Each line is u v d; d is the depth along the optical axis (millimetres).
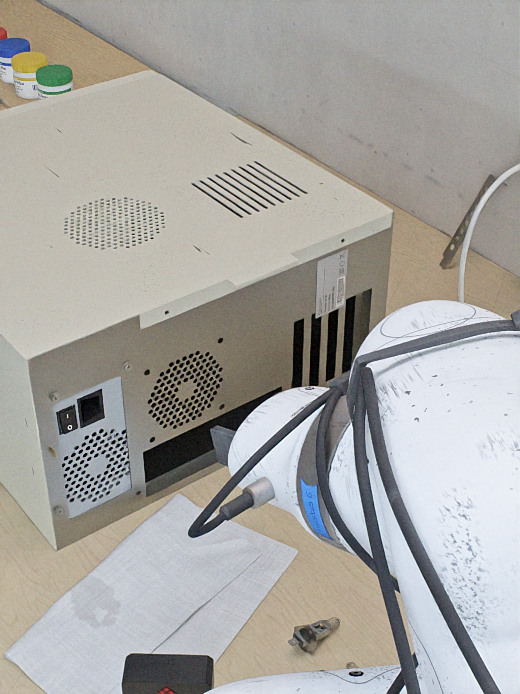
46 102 1149
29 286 864
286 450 489
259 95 1534
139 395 878
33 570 892
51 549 910
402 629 335
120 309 838
